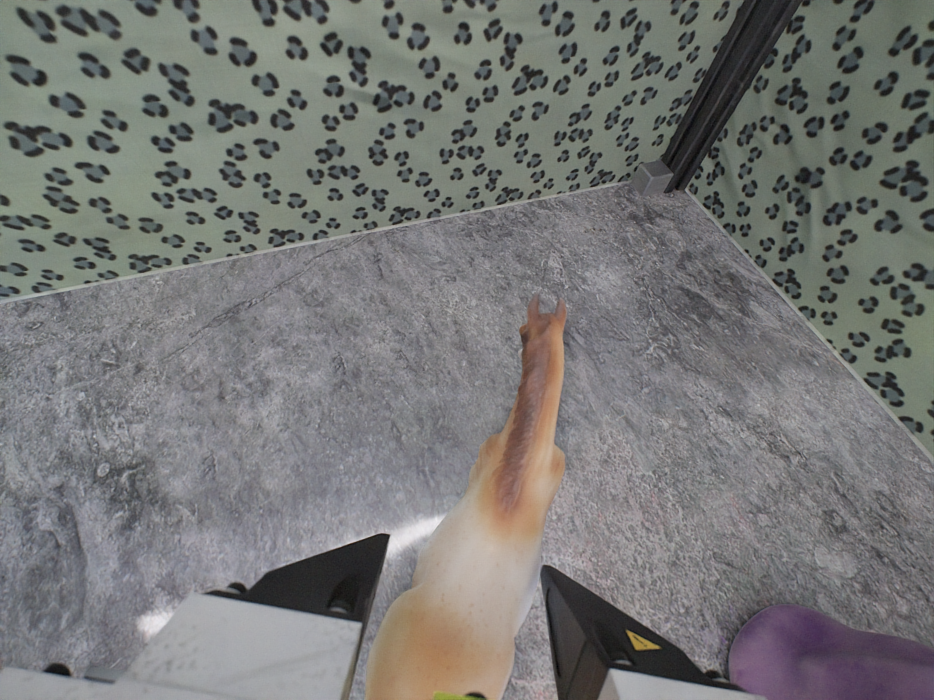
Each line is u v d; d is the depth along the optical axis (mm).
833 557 276
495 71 316
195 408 303
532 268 397
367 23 263
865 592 267
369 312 358
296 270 378
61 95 242
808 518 289
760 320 381
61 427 290
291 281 371
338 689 85
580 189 458
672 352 356
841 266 342
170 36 236
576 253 411
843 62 307
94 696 83
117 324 336
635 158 446
